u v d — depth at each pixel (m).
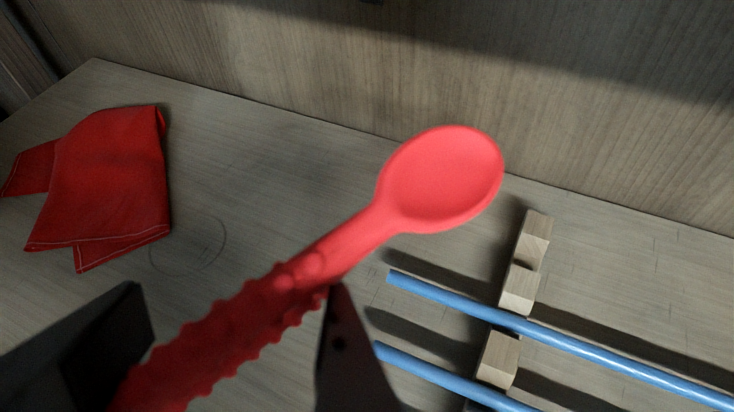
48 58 0.656
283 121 0.481
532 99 0.353
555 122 0.360
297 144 0.457
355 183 0.419
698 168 0.334
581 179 0.393
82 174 0.423
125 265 0.373
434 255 0.365
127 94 0.527
